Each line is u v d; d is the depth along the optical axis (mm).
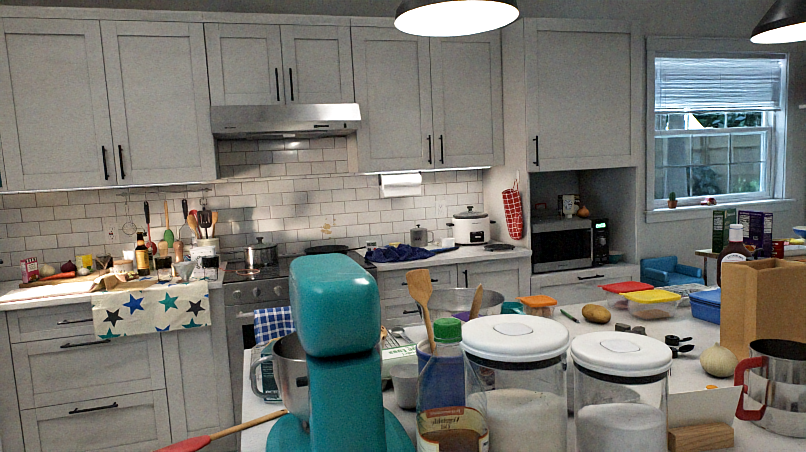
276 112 2668
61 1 2750
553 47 2904
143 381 2467
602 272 3126
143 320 2409
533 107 2896
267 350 1154
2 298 2304
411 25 1181
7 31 2421
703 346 1357
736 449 882
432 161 3056
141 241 2732
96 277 2651
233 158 3055
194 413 2553
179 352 2507
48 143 2516
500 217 3298
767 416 932
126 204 2869
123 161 2606
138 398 2468
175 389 2510
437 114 3038
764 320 1165
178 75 2645
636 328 1449
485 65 3100
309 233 3220
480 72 3095
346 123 2749
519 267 2967
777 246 3163
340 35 2842
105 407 2391
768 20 1350
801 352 976
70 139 2540
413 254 2897
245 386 1246
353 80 2898
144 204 2889
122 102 2580
